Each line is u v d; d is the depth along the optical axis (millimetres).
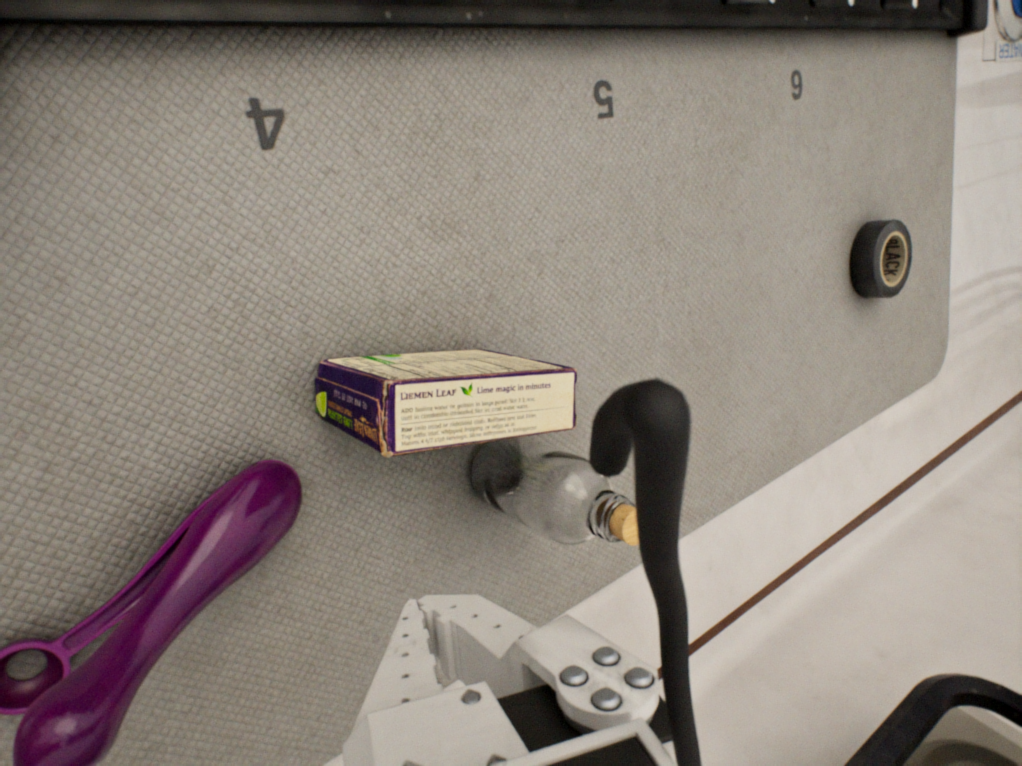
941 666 463
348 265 277
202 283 245
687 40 373
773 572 509
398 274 290
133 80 224
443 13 271
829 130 466
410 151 285
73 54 213
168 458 247
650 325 388
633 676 136
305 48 254
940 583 537
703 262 408
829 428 525
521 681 153
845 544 567
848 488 560
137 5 210
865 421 558
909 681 453
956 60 560
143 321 236
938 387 636
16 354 216
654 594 76
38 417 222
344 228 273
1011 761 365
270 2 233
